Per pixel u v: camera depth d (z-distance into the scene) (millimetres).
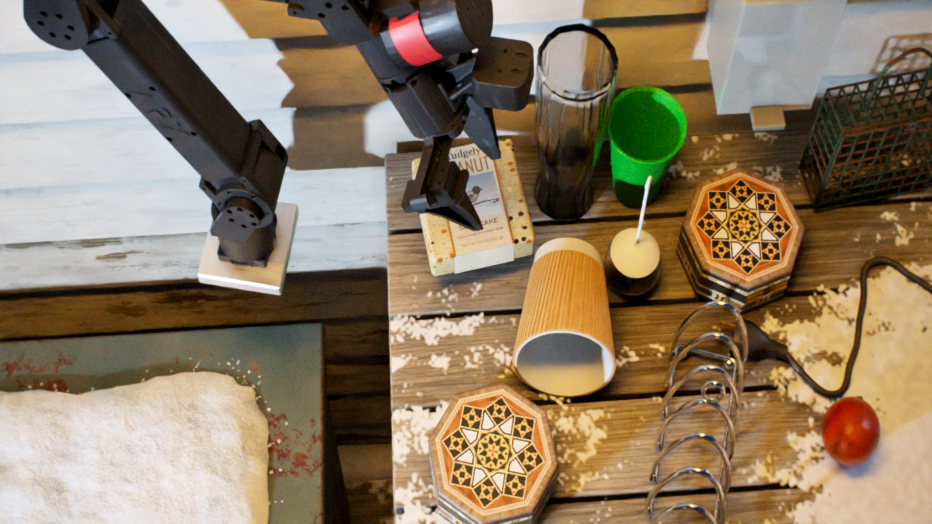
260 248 1325
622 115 1344
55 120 1368
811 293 1350
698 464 1258
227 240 1288
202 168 1217
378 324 1772
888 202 1398
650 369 1304
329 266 1634
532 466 1205
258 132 1237
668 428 1275
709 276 1302
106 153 1423
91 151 1420
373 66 1043
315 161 1453
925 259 1358
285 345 1537
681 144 1297
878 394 1289
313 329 1546
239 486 1437
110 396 1484
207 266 1344
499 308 1337
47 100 1345
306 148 1436
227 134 1202
